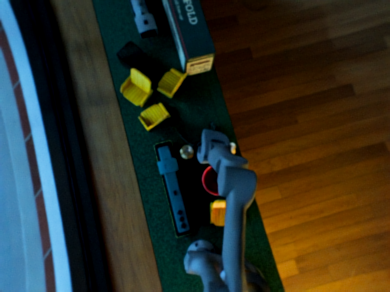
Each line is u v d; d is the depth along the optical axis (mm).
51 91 971
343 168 1627
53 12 1047
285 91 1691
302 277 1494
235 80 1678
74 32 1039
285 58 1732
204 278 626
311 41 1768
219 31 1731
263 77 1696
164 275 906
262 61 1716
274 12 1787
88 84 1006
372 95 1730
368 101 1720
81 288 865
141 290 893
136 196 945
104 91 1006
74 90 998
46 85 974
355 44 1787
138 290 892
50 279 904
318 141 1646
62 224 893
